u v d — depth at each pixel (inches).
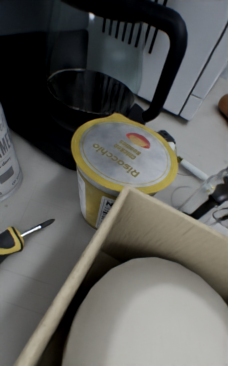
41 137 9.50
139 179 5.30
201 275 5.52
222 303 4.69
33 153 10.55
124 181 5.13
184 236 4.57
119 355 3.35
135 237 5.73
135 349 3.44
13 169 8.07
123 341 3.48
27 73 10.44
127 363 3.30
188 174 12.33
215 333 3.88
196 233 4.28
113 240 6.63
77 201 9.27
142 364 3.32
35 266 7.14
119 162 5.54
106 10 6.40
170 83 7.81
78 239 8.13
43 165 10.18
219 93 22.68
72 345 3.66
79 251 7.83
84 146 5.64
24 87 10.79
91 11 6.44
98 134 6.13
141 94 16.27
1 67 9.16
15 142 10.75
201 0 10.87
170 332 3.69
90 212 7.10
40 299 6.56
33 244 7.61
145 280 4.35
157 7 6.56
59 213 8.68
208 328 3.90
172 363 3.40
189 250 4.89
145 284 4.25
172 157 6.24
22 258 7.21
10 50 9.05
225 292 5.58
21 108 10.22
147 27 13.00
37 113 10.26
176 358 3.45
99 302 4.06
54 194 9.23
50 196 9.12
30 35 9.60
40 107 10.65
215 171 13.15
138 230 5.36
